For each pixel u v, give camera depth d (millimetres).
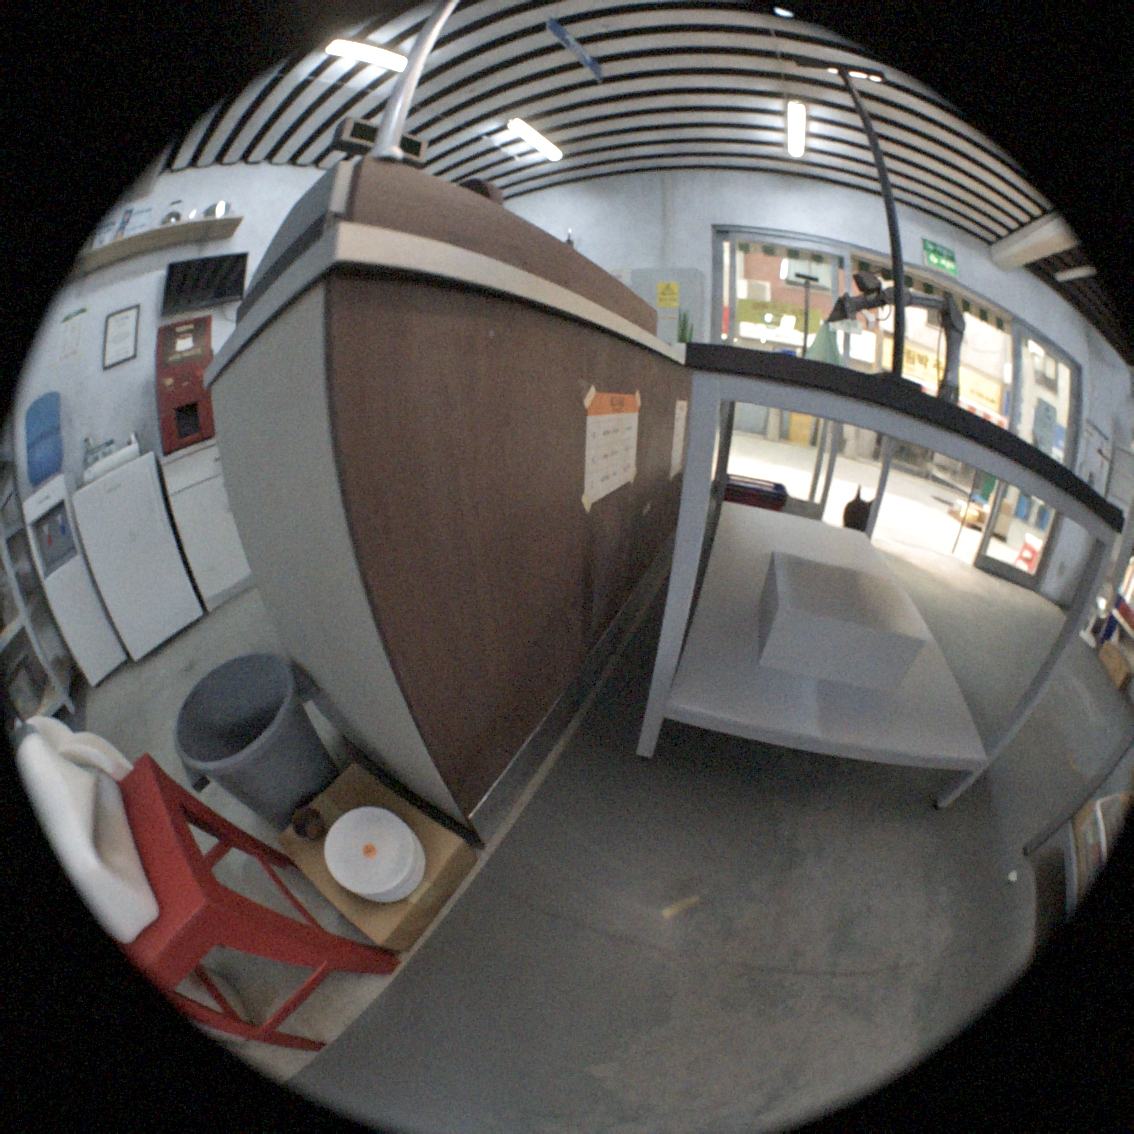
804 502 2411
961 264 872
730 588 1062
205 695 460
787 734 597
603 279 501
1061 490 191
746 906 452
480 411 359
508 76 501
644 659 1120
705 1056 171
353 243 146
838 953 297
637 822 650
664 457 1177
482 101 699
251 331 218
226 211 497
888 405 312
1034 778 384
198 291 716
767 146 939
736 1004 265
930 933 224
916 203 752
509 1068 161
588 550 736
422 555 337
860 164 707
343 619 353
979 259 724
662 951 394
